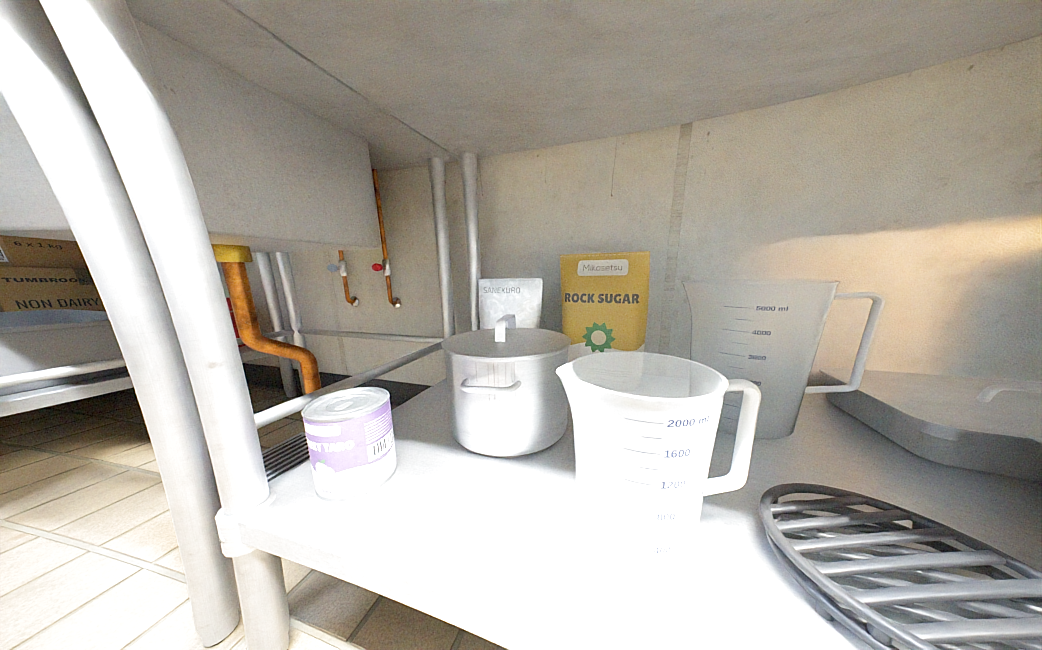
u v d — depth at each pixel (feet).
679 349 2.783
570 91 1.924
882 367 2.370
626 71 1.759
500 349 1.529
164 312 1.300
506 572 1.015
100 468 3.030
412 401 2.314
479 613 0.927
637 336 2.280
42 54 1.095
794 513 1.182
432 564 1.048
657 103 2.105
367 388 1.581
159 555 2.089
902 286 2.246
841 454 1.633
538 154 2.830
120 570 2.025
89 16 0.948
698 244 2.564
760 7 1.422
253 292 4.545
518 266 3.121
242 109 1.819
